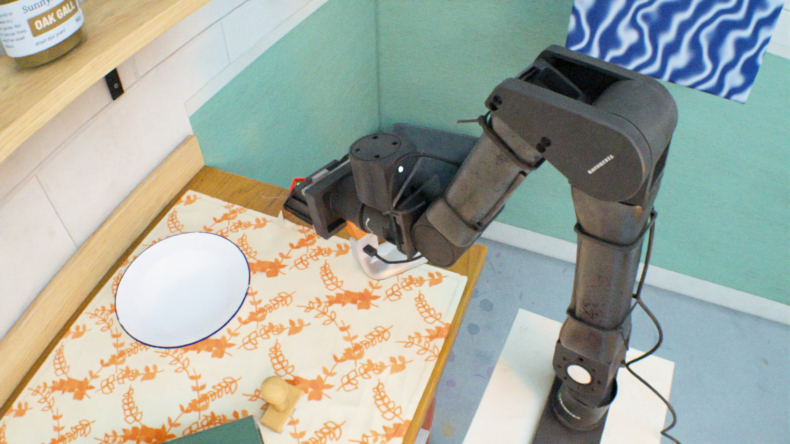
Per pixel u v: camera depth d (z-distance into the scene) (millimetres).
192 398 630
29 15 418
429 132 1662
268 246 812
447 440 1470
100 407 611
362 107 1656
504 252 1974
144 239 824
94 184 724
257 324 712
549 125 344
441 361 672
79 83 458
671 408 492
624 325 463
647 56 1001
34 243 635
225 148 1031
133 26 516
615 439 561
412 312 726
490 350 1681
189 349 681
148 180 823
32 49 442
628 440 558
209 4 853
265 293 749
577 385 517
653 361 631
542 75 401
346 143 1616
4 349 592
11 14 409
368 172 546
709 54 937
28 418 590
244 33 977
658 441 554
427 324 712
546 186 1746
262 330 705
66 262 703
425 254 578
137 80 751
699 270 1712
